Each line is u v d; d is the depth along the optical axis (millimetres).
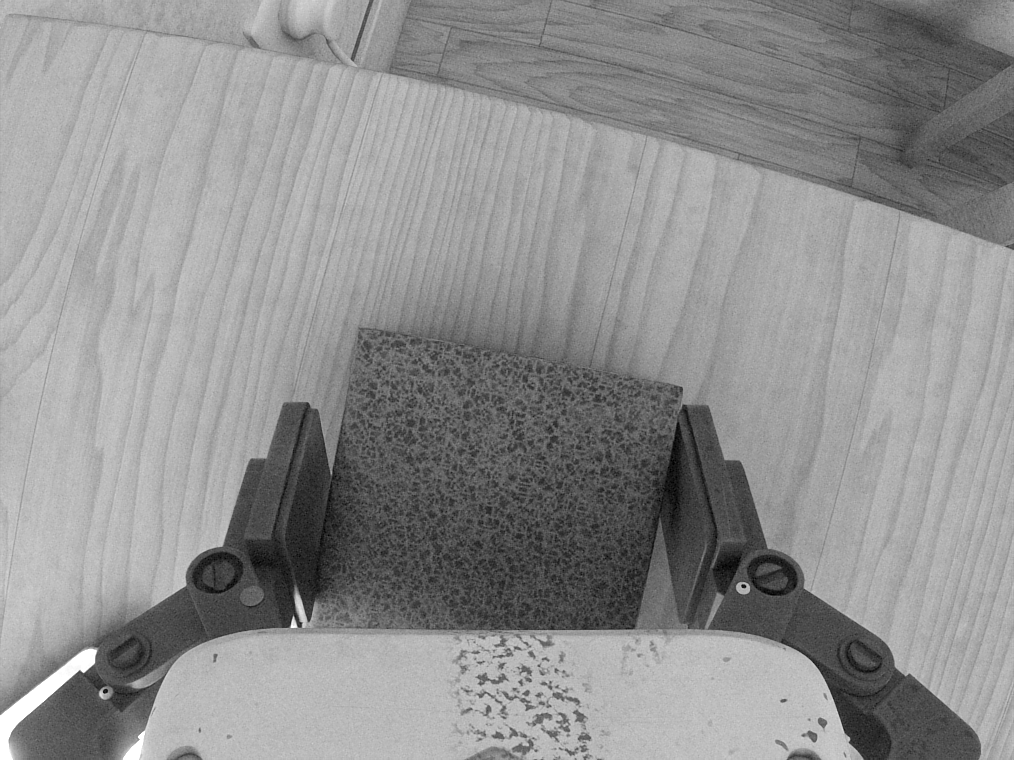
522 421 165
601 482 164
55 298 200
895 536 195
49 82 201
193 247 199
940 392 195
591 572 164
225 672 107
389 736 100
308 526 162
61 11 300
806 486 195
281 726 101
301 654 109
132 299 200
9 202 201
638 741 99
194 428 199
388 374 167
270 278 199
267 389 199
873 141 811
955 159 808
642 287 197
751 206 196
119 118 200
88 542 199
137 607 199
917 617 194
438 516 166
